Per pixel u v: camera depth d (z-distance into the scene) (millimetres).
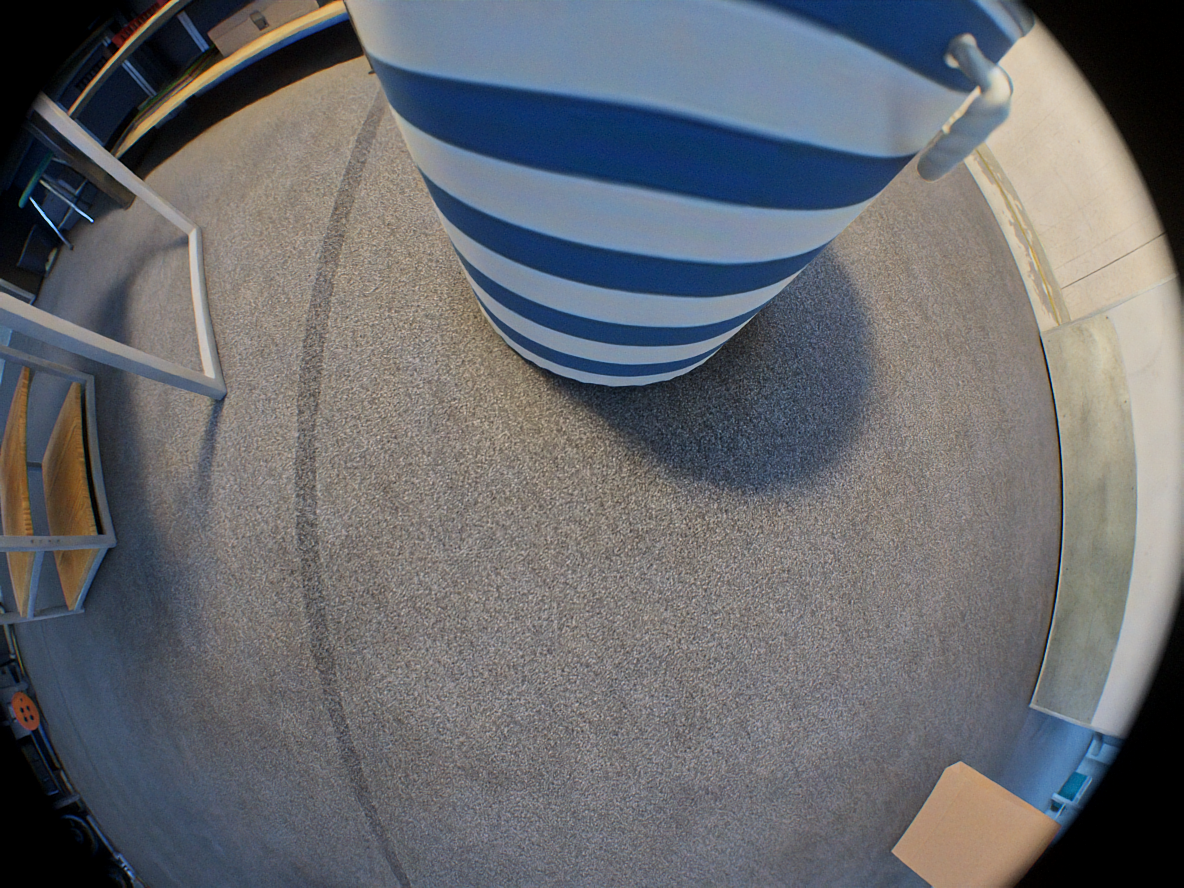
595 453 457
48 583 387
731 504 449
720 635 428
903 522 444
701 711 414
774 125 90
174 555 430
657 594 436
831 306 485
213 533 438
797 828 371
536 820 388
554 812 391
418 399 464
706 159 114
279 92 581
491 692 418
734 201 135
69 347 163
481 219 201
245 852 323
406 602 432
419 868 361
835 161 102
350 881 341
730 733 408
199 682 399
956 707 390
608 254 193
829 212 142
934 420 465
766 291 242
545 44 77
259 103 579
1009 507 444
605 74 85
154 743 357
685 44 67
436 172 179
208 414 462
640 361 362
